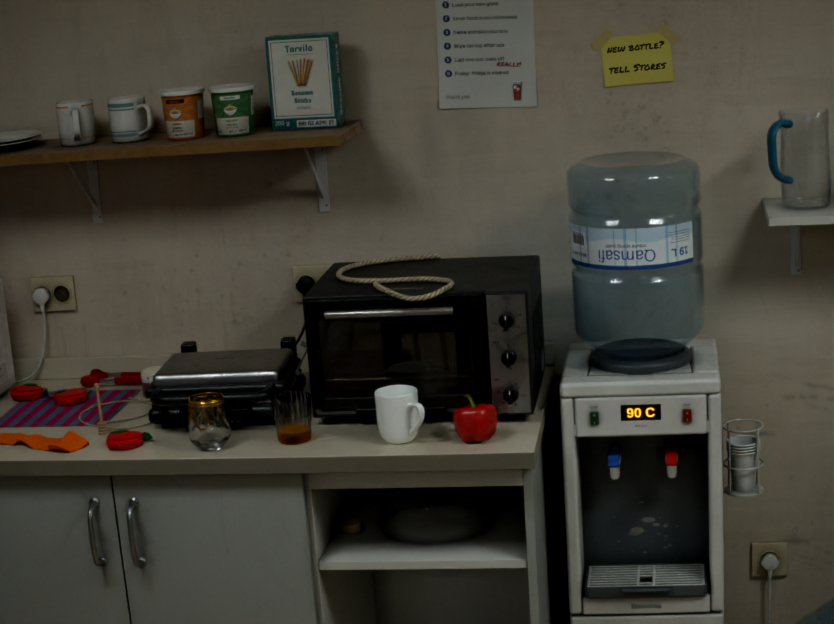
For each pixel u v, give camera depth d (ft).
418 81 11.662
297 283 12.054
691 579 10.988
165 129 12.027
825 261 11.538
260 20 11.721
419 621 12.592
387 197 11.905
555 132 11.606
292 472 10.347
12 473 10.653
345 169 11.900
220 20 11.764
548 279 11.877
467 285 10.684
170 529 10.666
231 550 10.637
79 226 12.315
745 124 11.387
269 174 11.994
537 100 11.568
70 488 10.705
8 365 12.225
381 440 10.527
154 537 10.699
